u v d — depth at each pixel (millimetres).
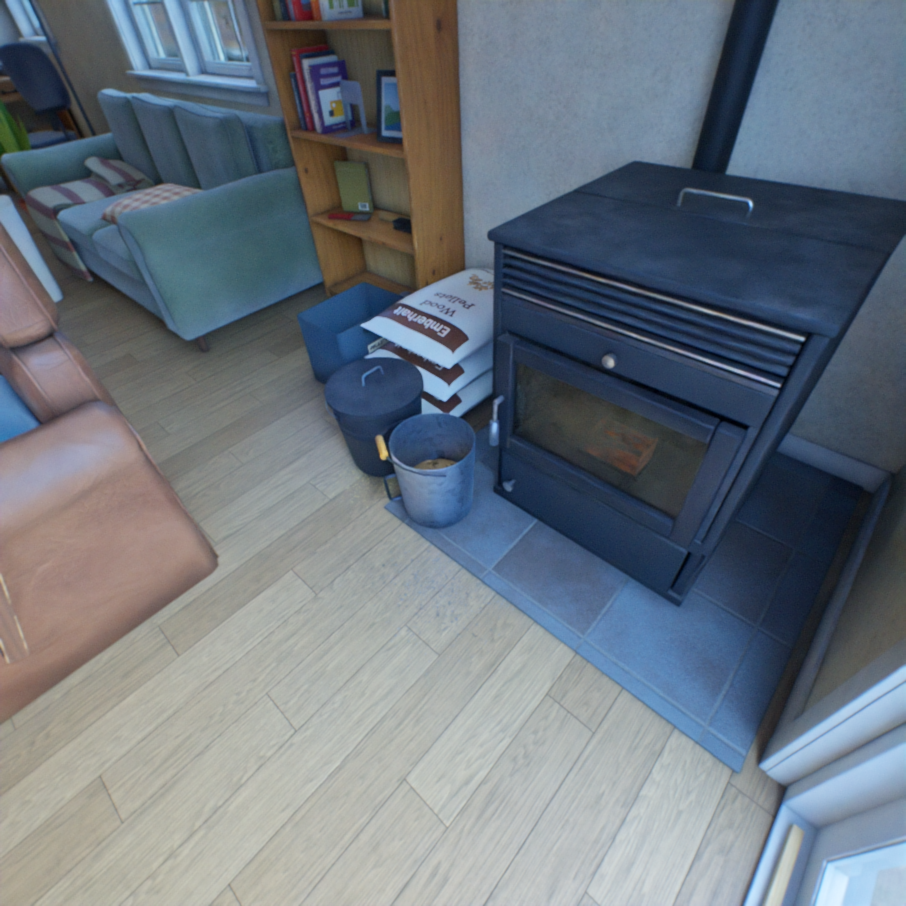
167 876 933
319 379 2064
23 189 2789
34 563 975
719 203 1034
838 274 779
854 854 775
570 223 994
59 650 1103
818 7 1052
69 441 922
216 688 1182
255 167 2250
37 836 988
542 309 1021
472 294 1769
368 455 1575
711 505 989
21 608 998
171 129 2385
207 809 1007
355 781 1029
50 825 1000
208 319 2210
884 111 1069
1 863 960
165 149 2526
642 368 935
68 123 4487
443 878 911
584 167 1576
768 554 1361
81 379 1016
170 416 1961
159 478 1102
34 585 996
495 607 1298
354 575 1389
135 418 1963
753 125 1233
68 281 2972
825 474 1559
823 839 882
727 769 1012
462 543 1438
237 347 2318
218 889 916
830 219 942
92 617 1127
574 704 1116
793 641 1184
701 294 771
